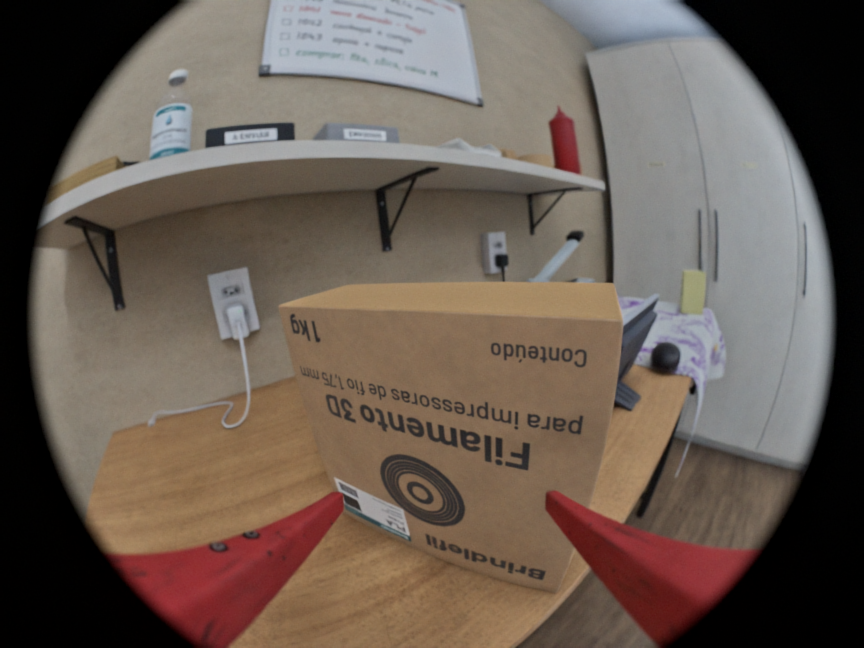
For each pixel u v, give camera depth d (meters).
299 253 0.574
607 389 0.106
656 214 1.146
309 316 0.185
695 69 0.682
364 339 0.165
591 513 0.058
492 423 0.138
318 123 0.541
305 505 0.265
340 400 0.194
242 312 0.445
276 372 0.577
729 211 0.847
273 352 0.569
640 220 1.220
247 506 0.255
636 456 0.271
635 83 0.973
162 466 0.296
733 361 0.959
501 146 0.874
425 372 0.149
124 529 0.162
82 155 0.231
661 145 1.011
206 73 0.365
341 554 0.208
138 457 0.302
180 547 0.177
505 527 0.154
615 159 1.221
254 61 0.419
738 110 0.606
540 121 0.986
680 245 1.090
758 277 0.797
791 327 0.668
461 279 0.848
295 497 0.275
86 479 0.282
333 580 0.181
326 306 0.175
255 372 0.550
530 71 0.924
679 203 1.038
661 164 1.046
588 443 0.116
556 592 0.151
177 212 0.409
